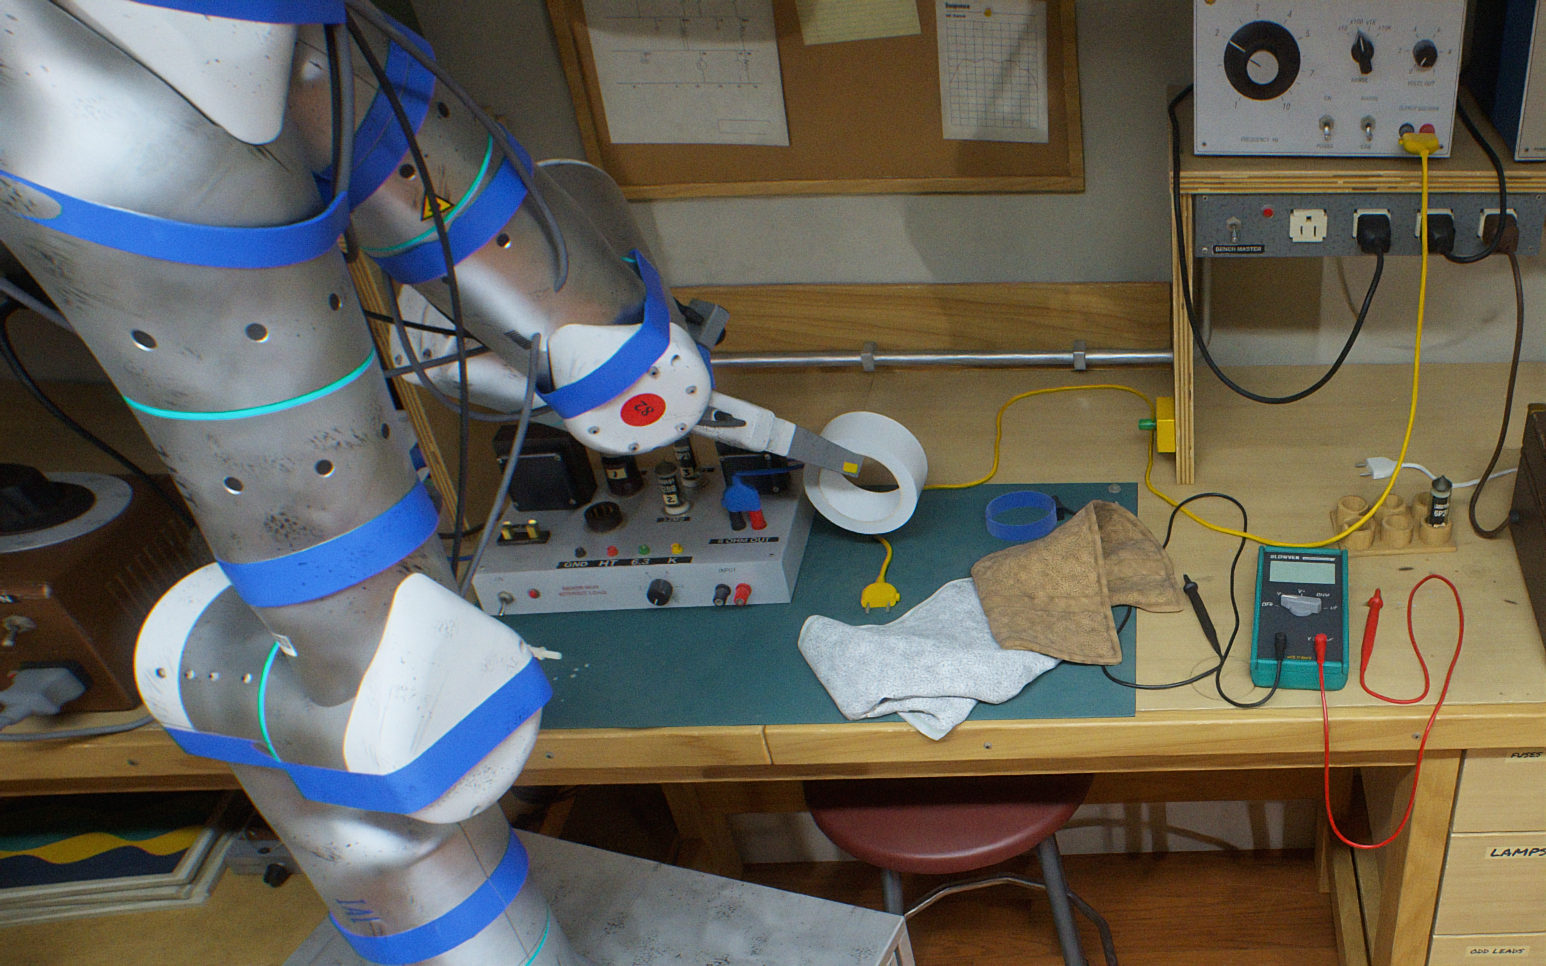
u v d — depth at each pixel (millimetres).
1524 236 1278
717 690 1182
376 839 789
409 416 1253
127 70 519
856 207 1521
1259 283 1605
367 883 794
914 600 1283
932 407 1564
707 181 1480
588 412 853
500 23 1362
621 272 828
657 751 1156
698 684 1188
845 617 1262
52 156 523
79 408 1546
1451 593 1308
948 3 1371
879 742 1161
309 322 589
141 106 523
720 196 1488
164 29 511
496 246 736
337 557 640
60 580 1084
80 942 1430
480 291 752
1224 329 1642
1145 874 2206
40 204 529
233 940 1431
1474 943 1437
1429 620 1275
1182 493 1435
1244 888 2187
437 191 690
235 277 558
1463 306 1637
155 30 510
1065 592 1246
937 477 1451
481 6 1350
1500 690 1200
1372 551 1350
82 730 1107
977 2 1372
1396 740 1189
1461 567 1340
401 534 664
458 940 847
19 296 691
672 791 1959
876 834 1407
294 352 587
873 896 2165
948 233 1547
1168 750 1184
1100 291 1568
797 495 1319
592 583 1235
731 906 1105
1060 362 1596
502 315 775
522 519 1284
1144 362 1601
